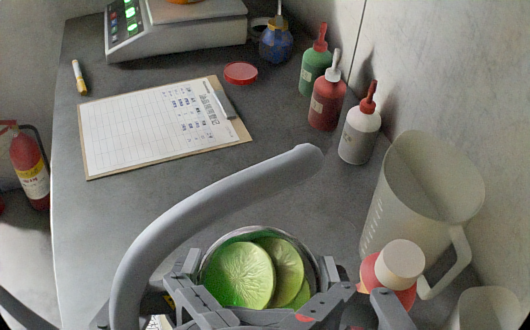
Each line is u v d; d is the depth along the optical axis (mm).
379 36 819
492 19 513
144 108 855
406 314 177
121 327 67
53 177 714
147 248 64
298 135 837
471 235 654
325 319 169
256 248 236
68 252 611
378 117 740
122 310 65
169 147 783
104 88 901
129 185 718
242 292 230
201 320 160
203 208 65
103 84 910
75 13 1252
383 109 864
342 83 799
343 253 656
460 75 619
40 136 1543
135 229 657
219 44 1011
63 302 549
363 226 695
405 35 736
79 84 882
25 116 1449
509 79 513
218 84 928
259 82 949
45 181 1534
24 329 1205
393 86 812
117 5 1067
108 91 894
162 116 841
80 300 557
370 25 840
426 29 673
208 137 809
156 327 542
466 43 586
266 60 1013
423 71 710
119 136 793
